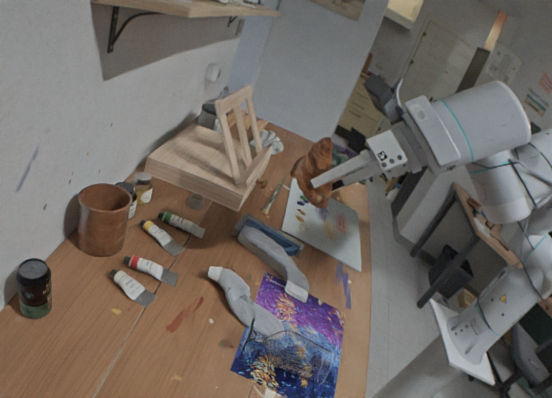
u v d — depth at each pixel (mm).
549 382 1352
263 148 1037
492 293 692
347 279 893
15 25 321
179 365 695
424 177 2155
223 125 788
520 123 232
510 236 581
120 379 667
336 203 1073
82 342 691
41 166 583
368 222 1071
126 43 558
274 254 837
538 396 1977
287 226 946
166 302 759
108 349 691
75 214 806
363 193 1179
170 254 827
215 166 954
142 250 821
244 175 916
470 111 275
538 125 1088
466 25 1689
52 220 724
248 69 1900
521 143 259
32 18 333
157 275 775
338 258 921
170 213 858
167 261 815
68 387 647
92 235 743
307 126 2181
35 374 650
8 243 620
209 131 1075
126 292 747
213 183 911
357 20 1337
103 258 795
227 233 894
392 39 2443
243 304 752
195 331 736
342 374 743
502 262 2049
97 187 735
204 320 751
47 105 493
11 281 696
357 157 409
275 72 1945
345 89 1811
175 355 704
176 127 1121
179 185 962
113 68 583
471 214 1603
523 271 588
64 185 692
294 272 823
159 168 945
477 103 262
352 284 888
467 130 293
